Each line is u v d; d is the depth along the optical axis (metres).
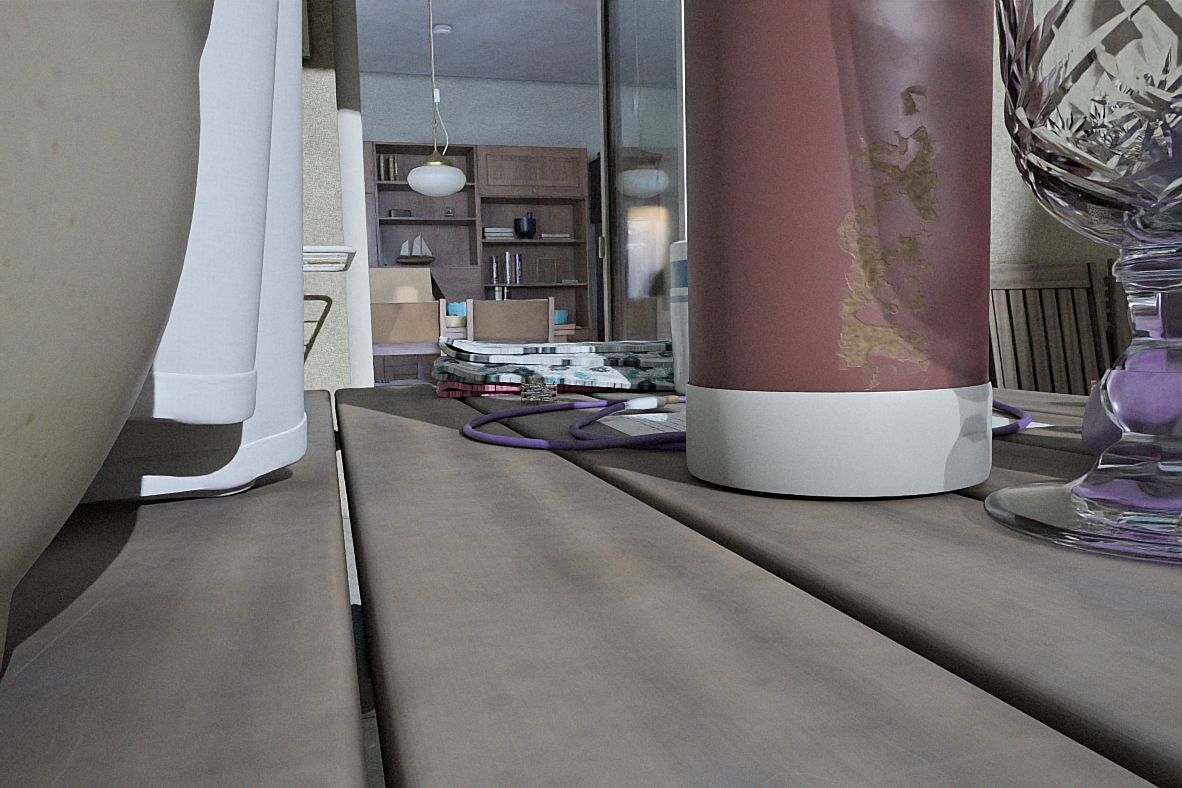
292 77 0.244
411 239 6.436
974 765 0.100
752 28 0.239
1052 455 0.309
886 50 0.228
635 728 0.111
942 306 0.238
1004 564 0.178
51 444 0.103
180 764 0.105
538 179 6.304
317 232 2.026
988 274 0.256
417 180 4.456
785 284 0.240
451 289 6.184
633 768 0.101
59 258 0.092
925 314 0.236
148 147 0.104
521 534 0.213
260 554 0.201
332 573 0.185
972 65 0.238
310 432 0.429
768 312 0.243
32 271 0.089
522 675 0.128
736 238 0.248
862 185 0.231
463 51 5.862
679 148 2.569
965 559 0.183
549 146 6.707
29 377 0.094
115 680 0.130
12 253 0.086
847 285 0.234
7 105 0.083
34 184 0.087
